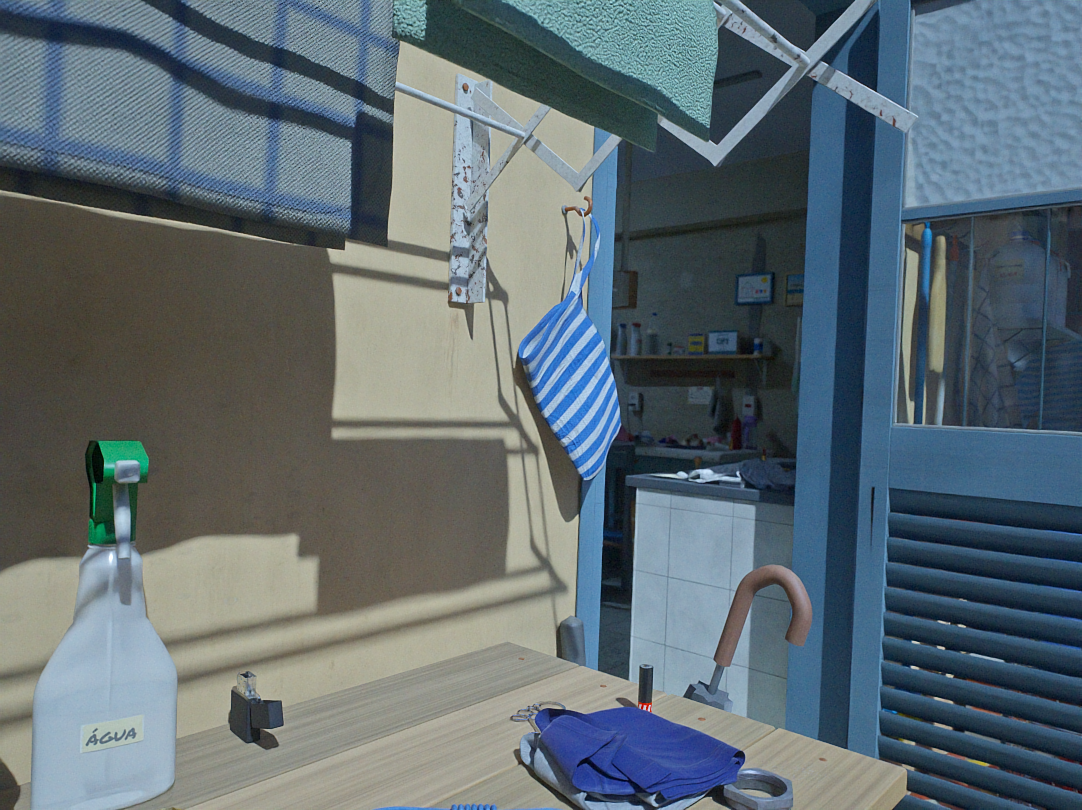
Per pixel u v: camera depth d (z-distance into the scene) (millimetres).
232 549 739
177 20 476
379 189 594
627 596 4511
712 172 4910
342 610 833
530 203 1019
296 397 782
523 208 1010
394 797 610
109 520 574
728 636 909
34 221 610
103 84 445
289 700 791
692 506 2267
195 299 704
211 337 716
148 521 681
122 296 659
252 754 672
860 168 1903
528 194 1016
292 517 784
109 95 447
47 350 620
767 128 4162
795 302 4700
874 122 1888
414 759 674
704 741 655
